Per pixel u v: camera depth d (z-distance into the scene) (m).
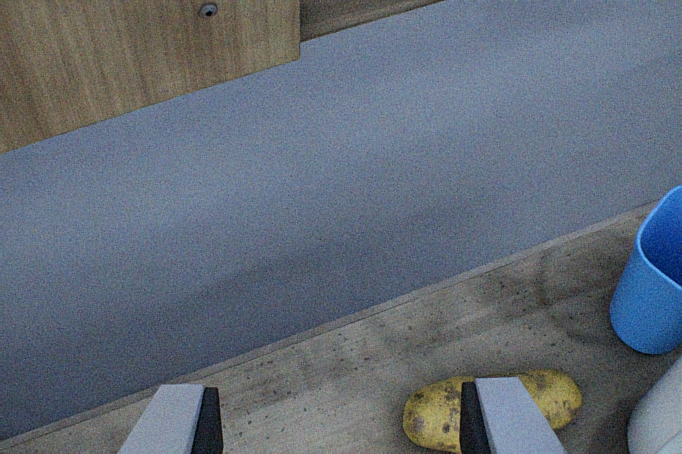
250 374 0.558
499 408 0.130
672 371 0.482
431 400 0.520
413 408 0.521
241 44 0.404
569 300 0.587
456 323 0.577
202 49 0.396
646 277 0.498
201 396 0.136
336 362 0.563
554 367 0.565
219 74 0.415
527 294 0.588
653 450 0.505
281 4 0.392
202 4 0.373
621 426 0.549
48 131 0.401
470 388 0.137
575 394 0.522
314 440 0.541
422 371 0.562
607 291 0.590
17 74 0.364
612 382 0.561
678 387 0.464
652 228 0.530
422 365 0.564
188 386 0.139
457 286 0.589
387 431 0.544
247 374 0.558
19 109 0.382
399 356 0.566
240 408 0.548
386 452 0.538
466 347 0.570
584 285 0.592
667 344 0.544
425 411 0.517
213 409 0.134
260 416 0.546
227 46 0.401
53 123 0.398
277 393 0.553
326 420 0.546
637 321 0.538
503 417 0.127
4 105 0.376
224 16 0.384
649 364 0.567
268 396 0.552
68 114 0.397
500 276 0.593
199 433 0.129
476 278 0.592
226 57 0.407
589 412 0.552
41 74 0.370
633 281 0.515
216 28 0.389
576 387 0.525
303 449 0.538
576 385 0.527
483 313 0.581
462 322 0.578
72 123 0.403
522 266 0.597
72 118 0.400
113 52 0.376
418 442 0.521
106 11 0.356
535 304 0.585
